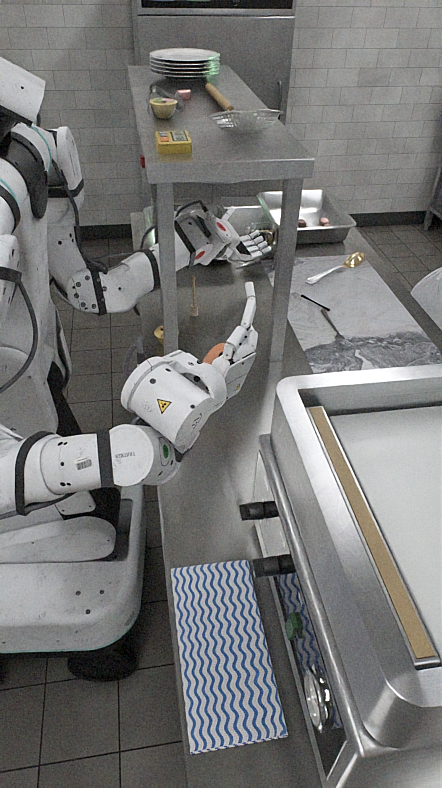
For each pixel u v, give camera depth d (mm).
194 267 1614
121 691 1514
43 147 934
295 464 652
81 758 1390
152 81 1445
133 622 1418
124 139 3336
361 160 3651
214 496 961
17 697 1497
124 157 3403
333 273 1601
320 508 570
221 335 1344
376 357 1286
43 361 1105
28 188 827
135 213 1912
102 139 3317
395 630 471
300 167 980
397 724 455
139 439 675
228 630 772
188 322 1386
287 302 1167
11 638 1313
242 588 822
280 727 679
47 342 1140
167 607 1705
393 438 722
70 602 1306
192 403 666
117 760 1388
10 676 1538
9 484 723
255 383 1204
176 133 1010
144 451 672
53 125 3226
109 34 2984
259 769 648
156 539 1894
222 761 654
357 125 3501
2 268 690
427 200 3913
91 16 2920
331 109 3414
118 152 3379
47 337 1132
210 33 2492
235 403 1151
